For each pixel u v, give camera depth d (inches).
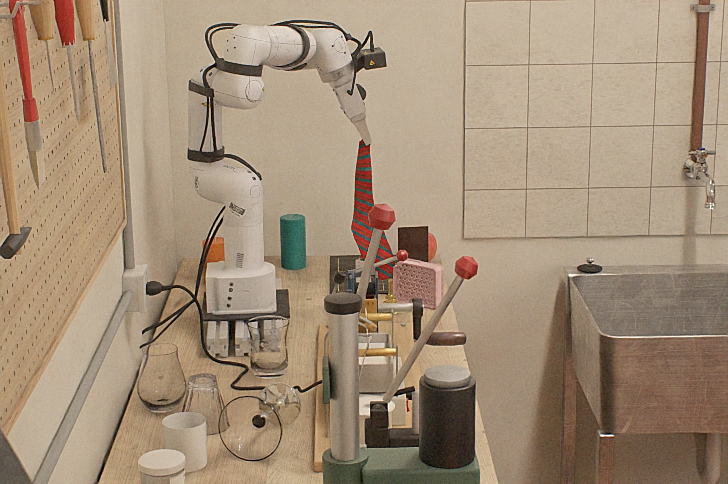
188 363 105.18
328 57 113.01
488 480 85.16
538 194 132.55
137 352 107.91
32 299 68.30
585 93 130.01
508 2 127.62
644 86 129.94
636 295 131.60
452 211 133.09
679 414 116.57
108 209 90.89
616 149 131.51
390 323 111.29
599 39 128.68
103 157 77.42
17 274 65.25
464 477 55.87
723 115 130.82
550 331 136.54
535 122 130.67
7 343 63.12
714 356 114.93
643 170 132.10
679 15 128.23
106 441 93.35
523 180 132.15
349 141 131.07
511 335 136.58
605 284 131.31
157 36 122.94
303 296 120.58
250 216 109.65
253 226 110.02
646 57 129.21
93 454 88.49
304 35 109.83
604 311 131.88
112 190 92.60
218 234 133.28
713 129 131.16
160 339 110.42
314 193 132.36
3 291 62.53
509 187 132.31
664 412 116.48
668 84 129.93
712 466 126.42
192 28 127.97
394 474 55.78
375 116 130.47
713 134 131.29
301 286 123.35
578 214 133.15
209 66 108.57
